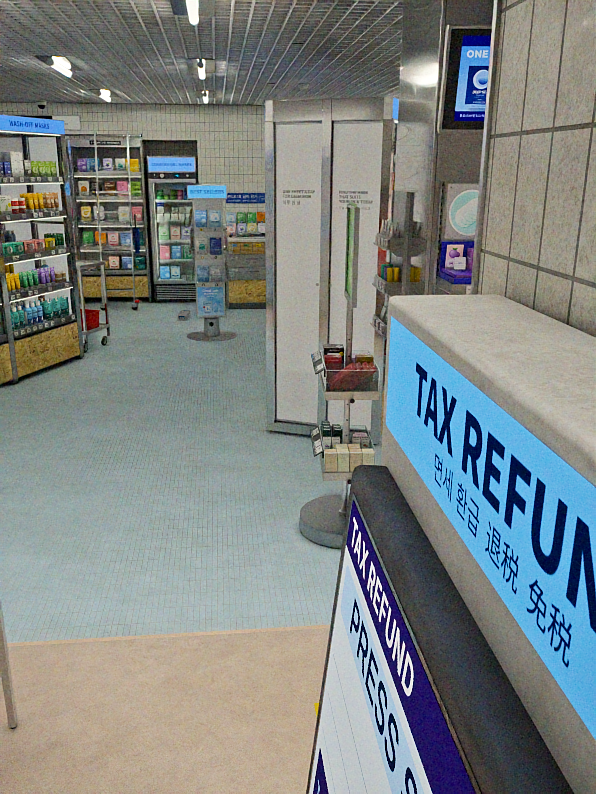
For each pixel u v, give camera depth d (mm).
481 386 410
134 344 7492
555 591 324
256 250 9139
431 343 505
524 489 354
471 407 427
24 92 7842
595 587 289
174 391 5922
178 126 9144
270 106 4359
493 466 394
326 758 668
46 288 6350
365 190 4345
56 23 4092
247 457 4577
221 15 3866
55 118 8953
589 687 296
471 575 436
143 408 5500
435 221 2920
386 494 594
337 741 628
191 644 2778
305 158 4415
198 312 7645
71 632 2846
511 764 324
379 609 525
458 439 452
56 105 8929
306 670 2636
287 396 4934
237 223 9443
